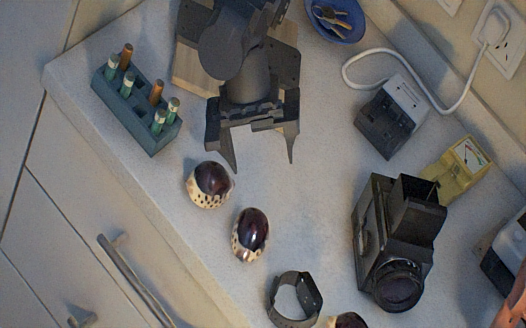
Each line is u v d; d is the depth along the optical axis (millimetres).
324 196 2266
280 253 2171
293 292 2142
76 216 2286
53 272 2362
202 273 2113
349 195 2288
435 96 2487
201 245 2121
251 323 2083
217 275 2104
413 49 2489
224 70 1860
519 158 2424
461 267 2300
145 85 2205
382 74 2464
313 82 2390
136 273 2240
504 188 2433
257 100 1941
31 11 2209
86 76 2207
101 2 2226
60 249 2334
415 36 2478
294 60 2363
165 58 2290
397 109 2390
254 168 2240
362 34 2465
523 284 2076
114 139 2163
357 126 2366
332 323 2109
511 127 2431
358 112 2356
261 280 2130
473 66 2441
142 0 2340
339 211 2262
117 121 2184
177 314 2211
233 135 2259
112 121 2180
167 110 2178
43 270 2376
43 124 2269
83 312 2346
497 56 2397
